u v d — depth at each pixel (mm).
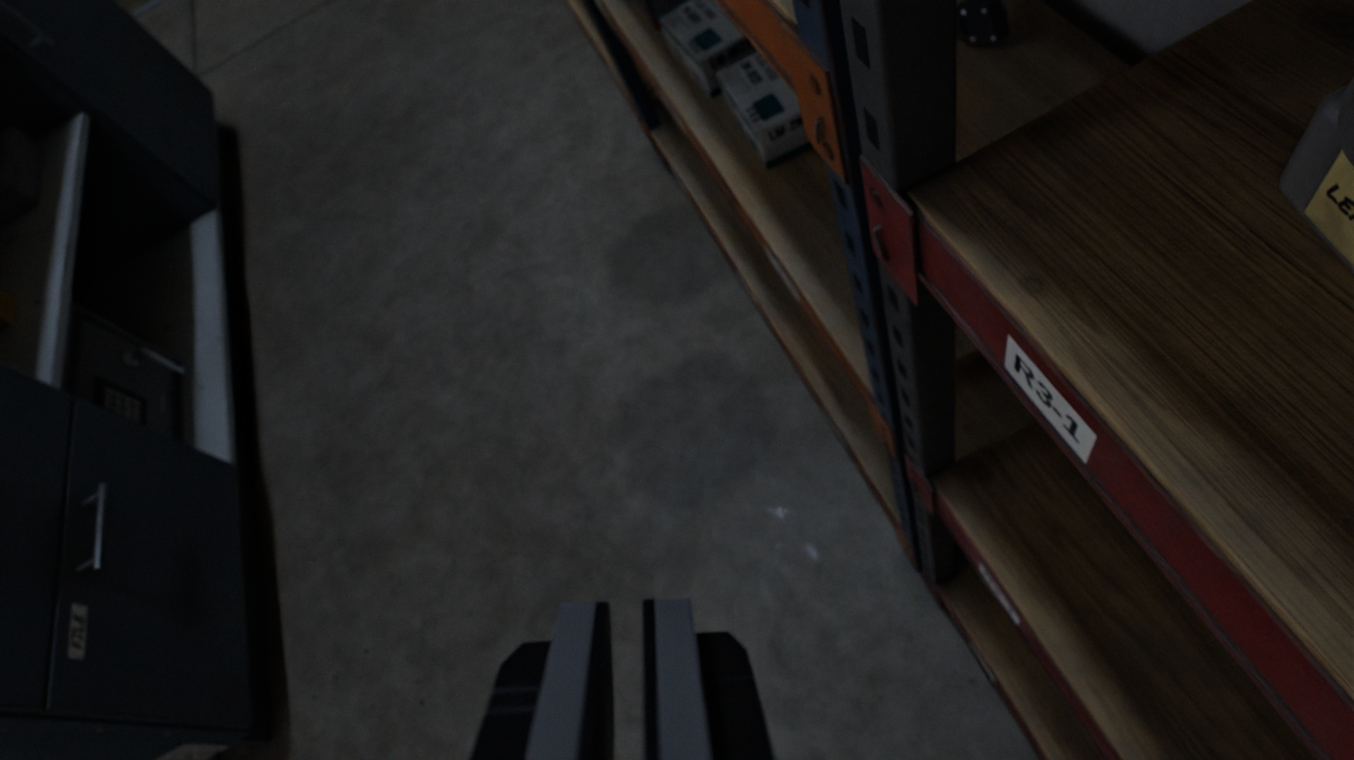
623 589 1412
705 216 1608
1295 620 242
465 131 2244
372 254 2101
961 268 347
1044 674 1026
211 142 2372
